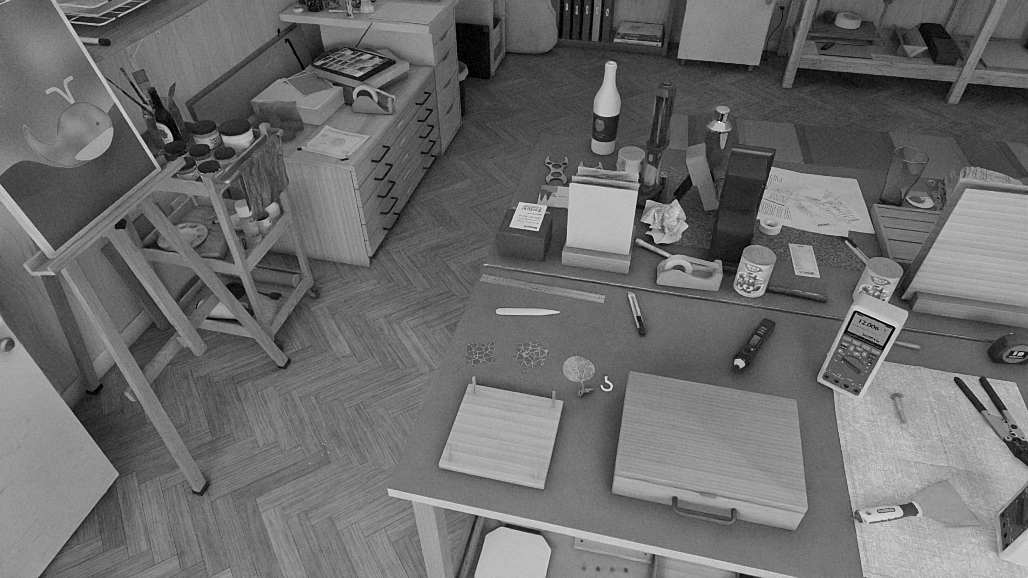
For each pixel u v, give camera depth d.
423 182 3.330
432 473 1.204
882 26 4.348
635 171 1.865
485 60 4.168
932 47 3.981
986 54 3.956
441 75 3.300
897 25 4.324
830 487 1.183
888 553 1.089
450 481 1.191
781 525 1.117
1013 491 1.175
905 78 4.264
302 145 2.596
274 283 2.601
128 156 1.704
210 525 1.937
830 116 3.868
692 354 1.425
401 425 2.206
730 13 4.093
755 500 1.087
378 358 2.433
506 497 1.167
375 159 2.666
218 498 2.004
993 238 1.379
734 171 1.586
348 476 2.060
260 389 2.322
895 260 1.622
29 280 2.037
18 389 1.613
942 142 3.626
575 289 1.583
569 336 1.465
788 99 4.035
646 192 1.828
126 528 1.930
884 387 1.354
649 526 1.126
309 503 1.991
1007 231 1.361
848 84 4.196
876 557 1.084
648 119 3.839
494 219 3.091
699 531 1.119
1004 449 1.242
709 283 1.563
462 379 1.371
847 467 1.212
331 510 1.973
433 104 3.245
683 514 1.108
